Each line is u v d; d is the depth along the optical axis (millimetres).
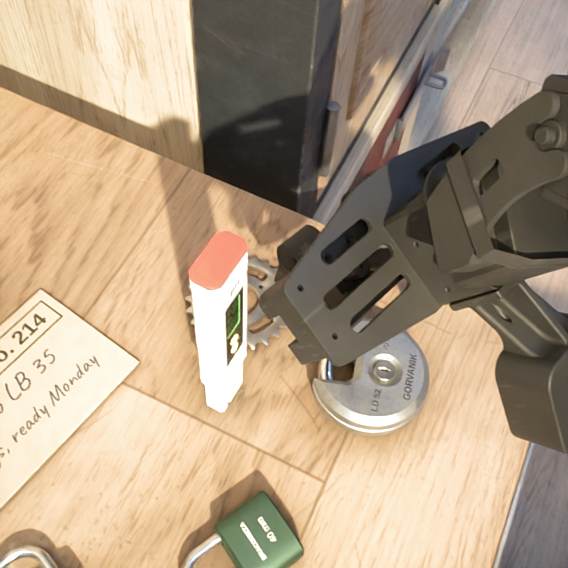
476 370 492
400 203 351
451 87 1700
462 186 282
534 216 289
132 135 702
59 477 448
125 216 544
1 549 428
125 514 438
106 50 625
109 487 446
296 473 453
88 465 452
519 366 326
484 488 453
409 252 341
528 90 1815
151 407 471
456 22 1754
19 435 456
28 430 458
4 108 590
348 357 319
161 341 494
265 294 330
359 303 328
